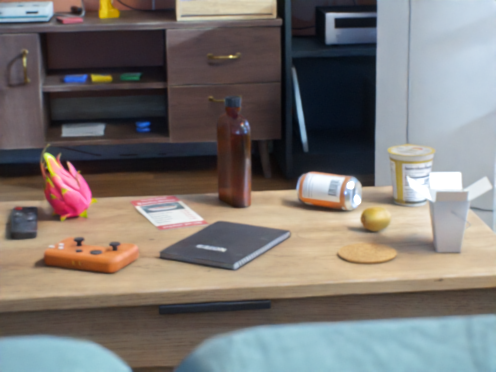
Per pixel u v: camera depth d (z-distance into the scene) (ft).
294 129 14.561
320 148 14.069
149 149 15.008
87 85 13.376
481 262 6.332
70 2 14.459
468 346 2.190
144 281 6.115
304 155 13.773
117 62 14.713
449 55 10.990
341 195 7.234
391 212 7.291
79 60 14.657
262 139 13.656
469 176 11.193
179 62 13.318
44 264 6.408
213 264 6.326
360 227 6.991
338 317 6.214
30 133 13.353
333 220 7.141
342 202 7.247
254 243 6.593
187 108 13.467
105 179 13.955
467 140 11.114
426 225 7.011
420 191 6.443
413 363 2.140
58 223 7.166
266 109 13.567
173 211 7.362
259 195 7.724
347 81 14.951
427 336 2.221
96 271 6.281
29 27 13.028
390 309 6.233
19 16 13.234
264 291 6.048
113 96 14.820
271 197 7.671
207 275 6.192
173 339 6.149
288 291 6.062
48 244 6.757
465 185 11.233
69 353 2.184
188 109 13.471
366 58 14.898
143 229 7.017
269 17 13.364
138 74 13.747
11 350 2.173
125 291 5.977
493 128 10.973
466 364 2.138
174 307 6.019
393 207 7.399
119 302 5.981
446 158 11.252
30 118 13.308
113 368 2.200
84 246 6.421
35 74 13.184
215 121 13.541
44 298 5.934
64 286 6.058
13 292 5.982
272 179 13.838
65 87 13.356
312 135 14.776
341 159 13.922
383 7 11.176
